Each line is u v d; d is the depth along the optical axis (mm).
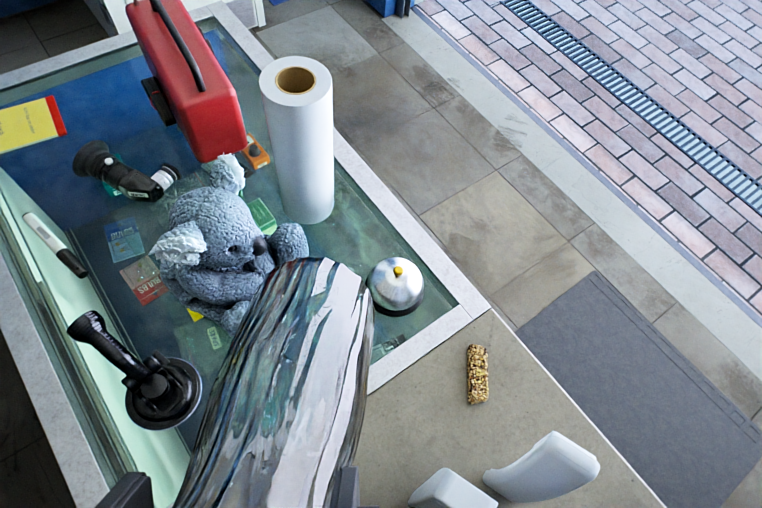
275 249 682
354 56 2272
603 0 2640
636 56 2439
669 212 1993
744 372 1687
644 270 1848
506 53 2369
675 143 2173
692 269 1868
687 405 1609
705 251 1915
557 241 1878
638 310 1766
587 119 2204
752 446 1563
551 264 1827
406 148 2035
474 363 659
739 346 1732
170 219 561
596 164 2082
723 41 2558
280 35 2298
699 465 1522
